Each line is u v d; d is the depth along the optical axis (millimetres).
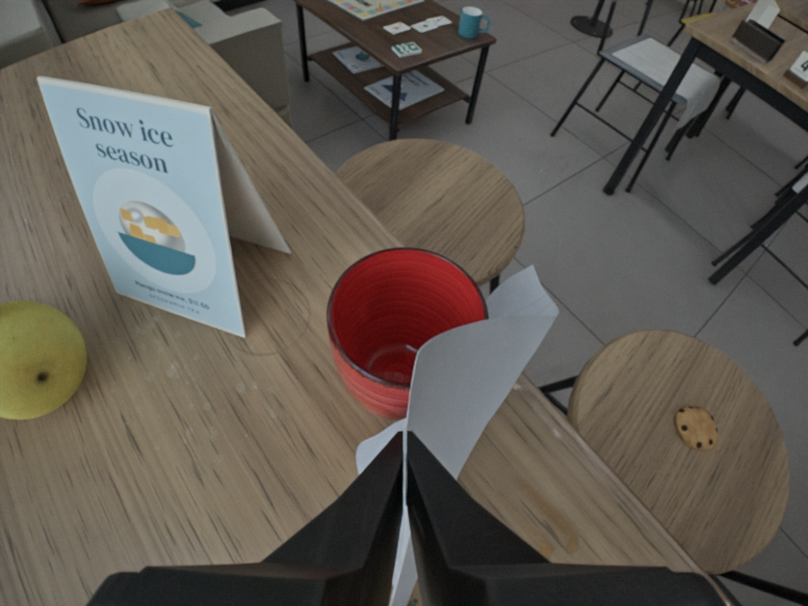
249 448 235
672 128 2115
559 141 1955
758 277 1625
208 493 221
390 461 100
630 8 2936
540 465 241
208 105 389
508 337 191
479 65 1712
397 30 1573
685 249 1666
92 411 237
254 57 1260
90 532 204
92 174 208
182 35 458
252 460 232
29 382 198
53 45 885
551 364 1358
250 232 288
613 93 2233
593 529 224
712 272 1615
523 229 685
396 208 685
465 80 2161
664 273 1590
